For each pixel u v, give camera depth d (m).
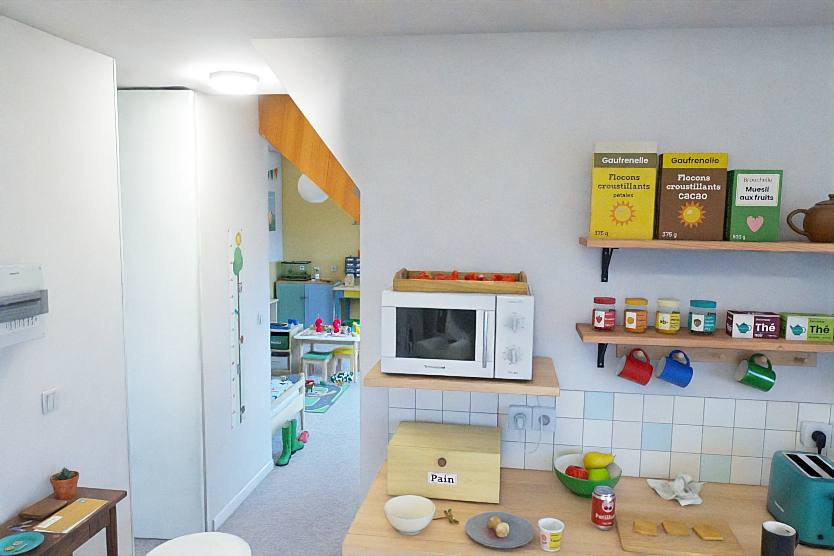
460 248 2.209
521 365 1.825
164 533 3.429
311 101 2.227
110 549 2.246
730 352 2.101
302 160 3.988
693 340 1.919
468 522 1.827
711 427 2.146
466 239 2.203
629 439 2.190
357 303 9.324
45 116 2.193
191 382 3.324
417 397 2.281
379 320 2.279
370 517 1.885
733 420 2.133
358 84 2.197
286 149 3.995
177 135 3.182
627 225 1.984
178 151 3.191
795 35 1.986
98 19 2.024
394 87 2.181
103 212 2.522
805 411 2.097
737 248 1.873
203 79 2.948
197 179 3.264
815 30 1.977
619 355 2.154
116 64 2.662
